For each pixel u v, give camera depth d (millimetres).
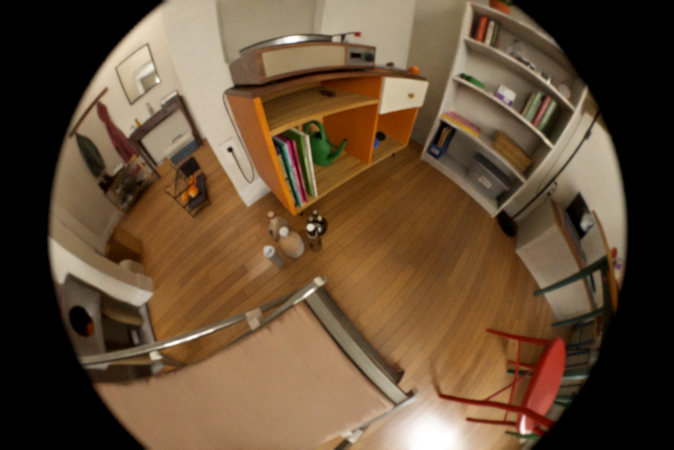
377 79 438
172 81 655
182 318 569
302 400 281
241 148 652
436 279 711
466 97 678
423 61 692
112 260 441
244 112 358
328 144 731
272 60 206
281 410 252
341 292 696
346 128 764
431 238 824
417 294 681
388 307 658
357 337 553
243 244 806
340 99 487
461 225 867
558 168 335
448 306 639
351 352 352
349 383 306
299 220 879
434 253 780
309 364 336
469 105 706
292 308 407
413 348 558
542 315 468
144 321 461
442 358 514
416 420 354
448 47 455
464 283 689
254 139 449
